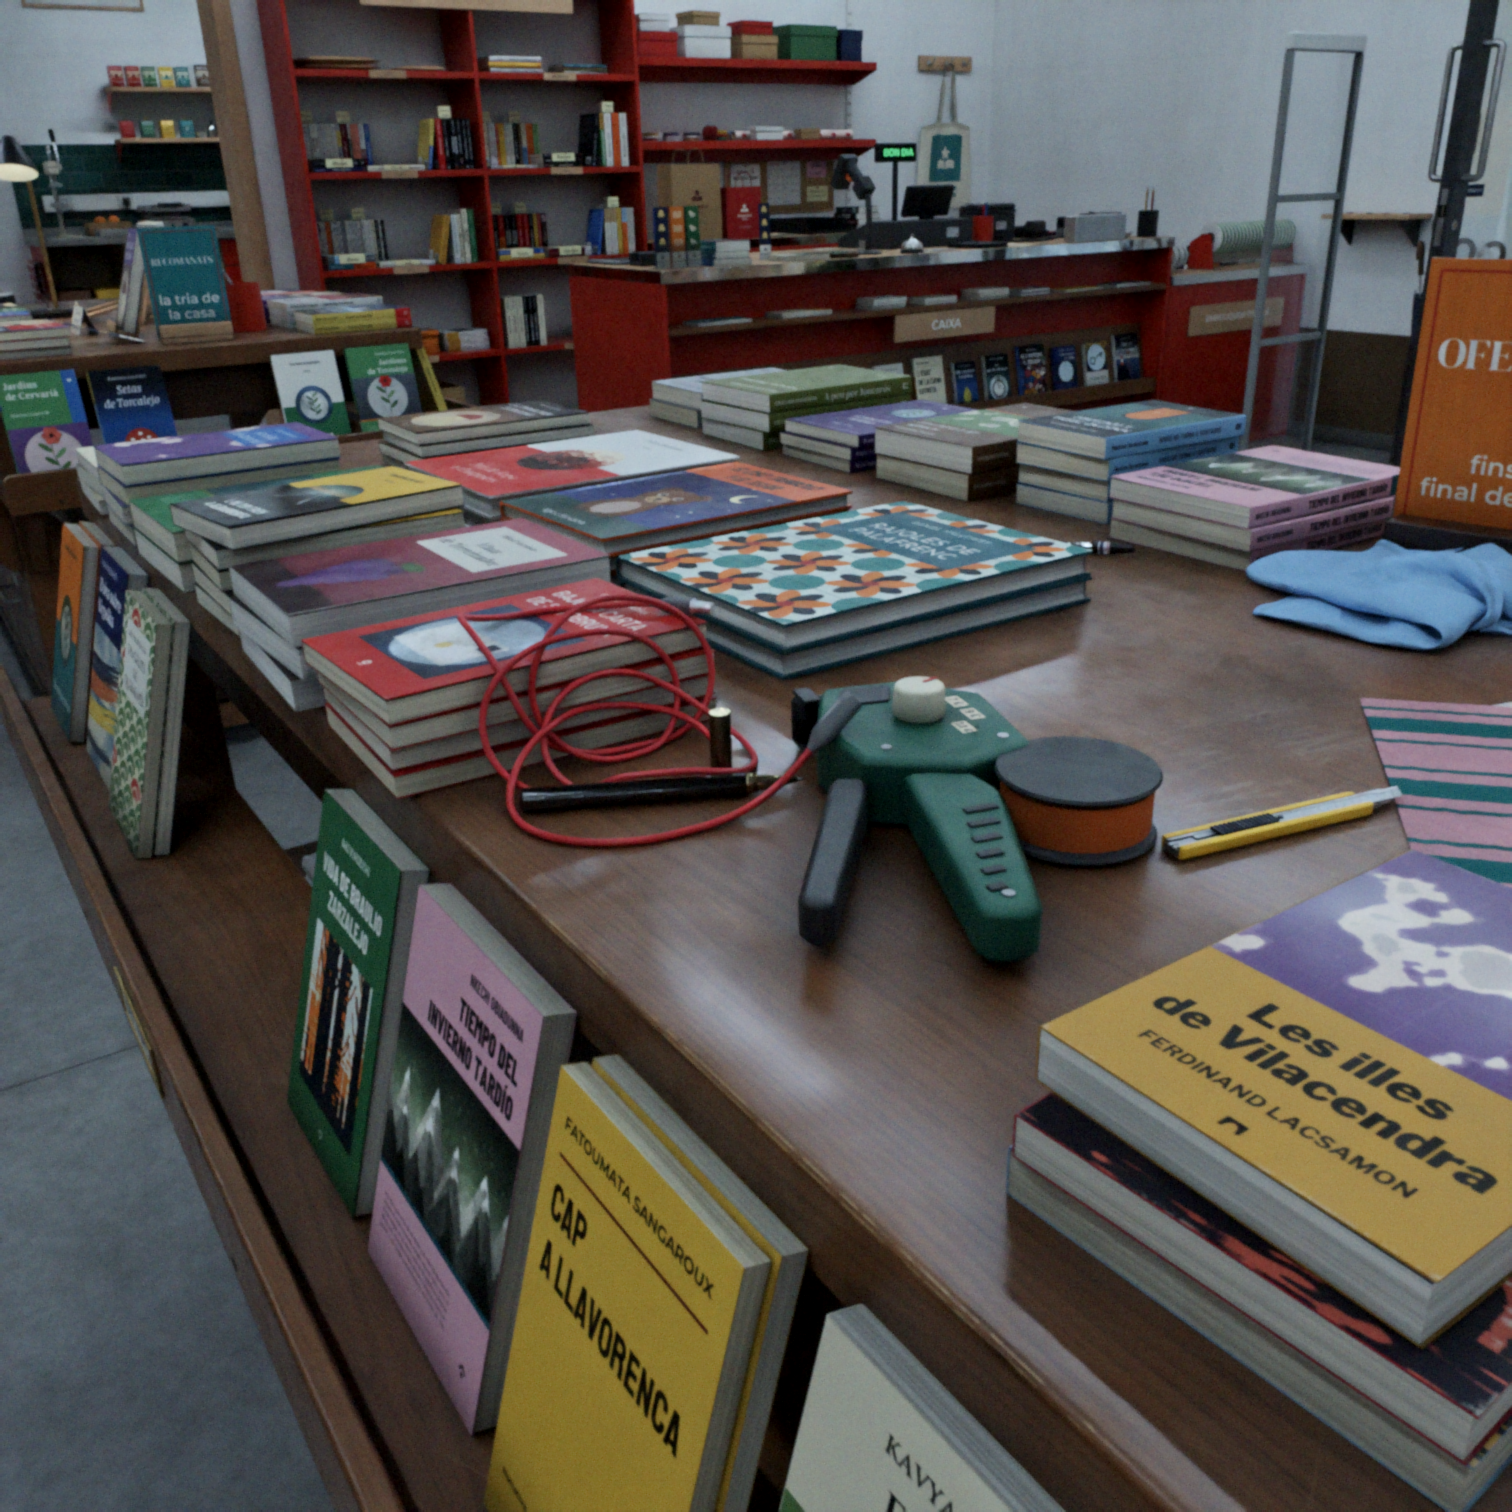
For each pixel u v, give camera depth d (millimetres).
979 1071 466
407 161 5644
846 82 6694
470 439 1369
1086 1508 340
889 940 546
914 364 4983
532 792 660
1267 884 581
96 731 1315
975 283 5078
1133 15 6375
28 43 8691
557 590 826
